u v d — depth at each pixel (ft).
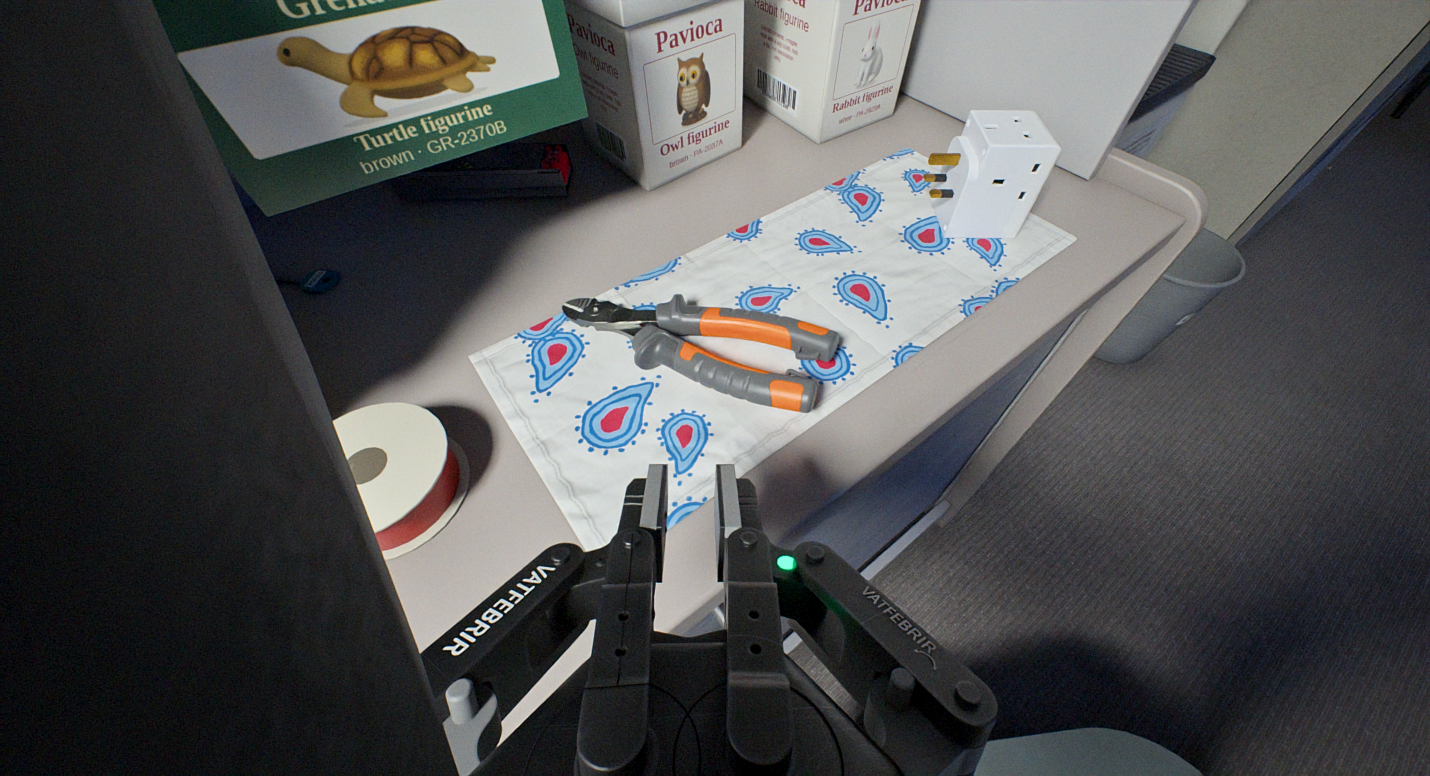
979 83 1.662
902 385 1.096
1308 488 3.378
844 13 1.408
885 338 1.170
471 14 0.852
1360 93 3.092
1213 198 3.875
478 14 0.858
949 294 1.257
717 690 0.353
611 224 1.433
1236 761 2.512
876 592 0.435
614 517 0.916
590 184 1.551
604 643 0.360
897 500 2.014
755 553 0.471
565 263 1.334
